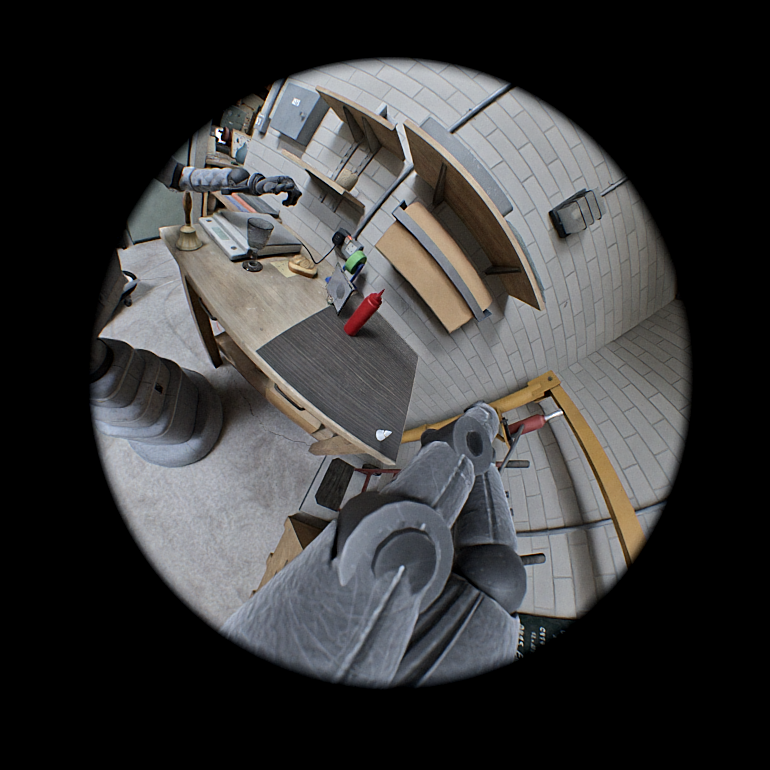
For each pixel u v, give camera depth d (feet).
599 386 1.216
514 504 1.434
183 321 1.676
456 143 0.431
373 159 0.985
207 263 0.653
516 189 0.813
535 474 1.484
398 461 4.130
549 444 1.570
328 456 3.261
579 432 0.980
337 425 1.137
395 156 0.929
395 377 1.989
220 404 1.938
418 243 1.280
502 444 2.283
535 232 1.046
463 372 2.803
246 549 1.146
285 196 1.374
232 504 1.436
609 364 1.147
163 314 1.256
